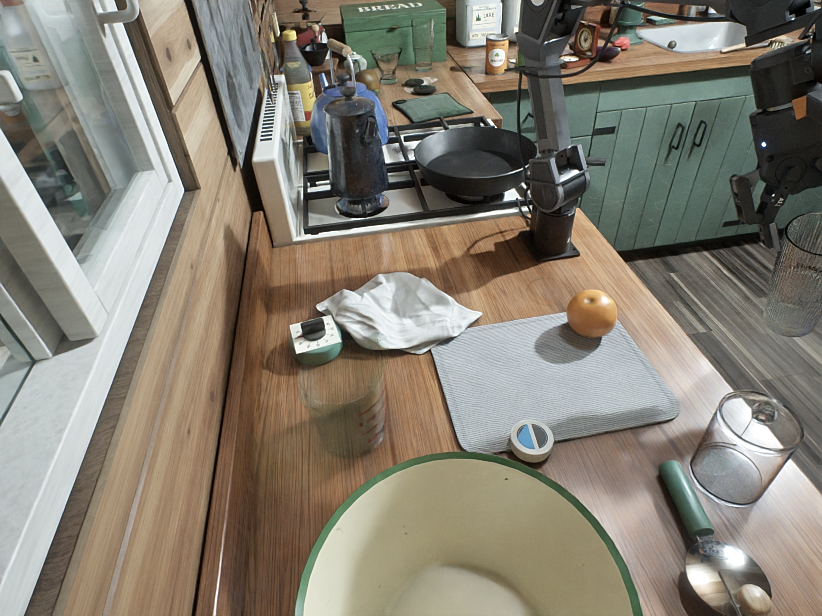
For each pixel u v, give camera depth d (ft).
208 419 1.769
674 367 2.320
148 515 1.236
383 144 4.050
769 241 2.042
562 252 2.998
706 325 6.738
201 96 2.317
